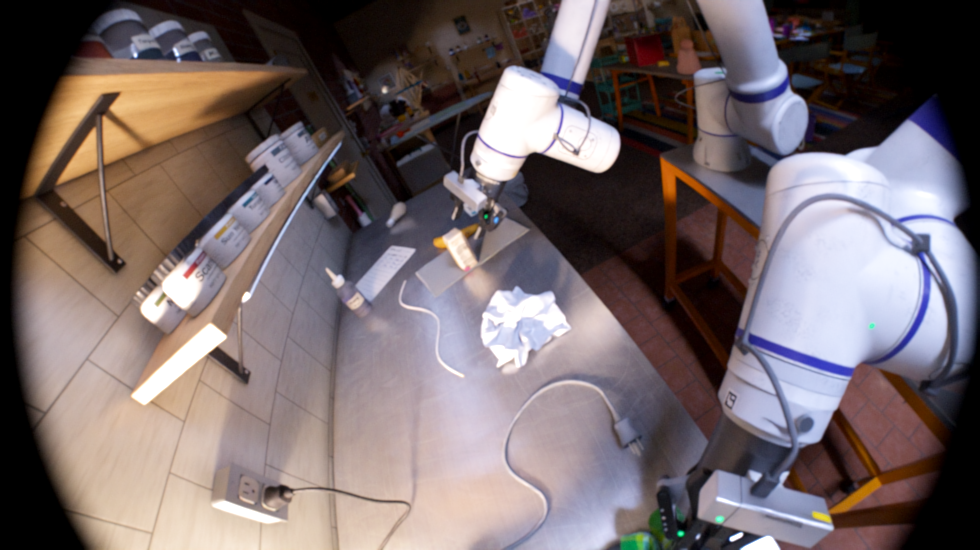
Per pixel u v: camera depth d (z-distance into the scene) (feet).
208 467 0.921
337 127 6.089
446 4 14.583
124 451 0.602
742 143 2.319
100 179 0.619
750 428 0.529
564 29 1.629
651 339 4.649
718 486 0.456
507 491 1.330
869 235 0.357
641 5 16.479
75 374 0.534
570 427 1.447
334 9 11.177
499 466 1.434
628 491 1.132
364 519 1.421
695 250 5.424
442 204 3.678
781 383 0.472
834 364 0.400
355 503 1.508
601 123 1.713
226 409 1.194
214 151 1.789
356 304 2.617
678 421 1.246
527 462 1.401
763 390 0.508
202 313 0.808
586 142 1.676
